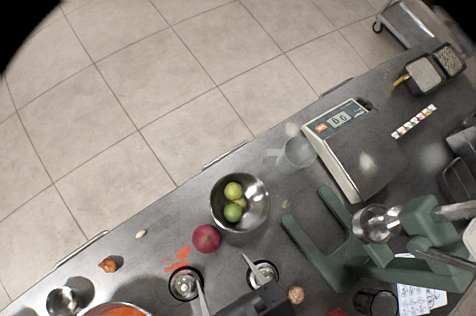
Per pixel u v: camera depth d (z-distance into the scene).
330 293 0.645
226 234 0.618
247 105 1.636
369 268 0.539
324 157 0.667
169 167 1.490
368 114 0.662
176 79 1.573
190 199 0.614
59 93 1.425
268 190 0.653
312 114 0.708
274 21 1.777
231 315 0.333
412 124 0.716
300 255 0.645
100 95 1.471
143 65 1.547
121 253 0.569
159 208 0.598
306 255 0.635
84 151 1.411
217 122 1.582
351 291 0.657
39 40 1.438
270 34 1.752
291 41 1.776
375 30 1.933
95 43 1.509
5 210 1.280
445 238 0.327
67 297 0.532
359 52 1.882
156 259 0.581
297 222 0.656
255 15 1.756
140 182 1.448
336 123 0.669
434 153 0.776
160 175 1.474
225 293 0.599
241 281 0.609
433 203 0.331
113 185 1.417
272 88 1.687
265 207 0.613
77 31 1.497
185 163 1.510
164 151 1.497
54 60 1.443
